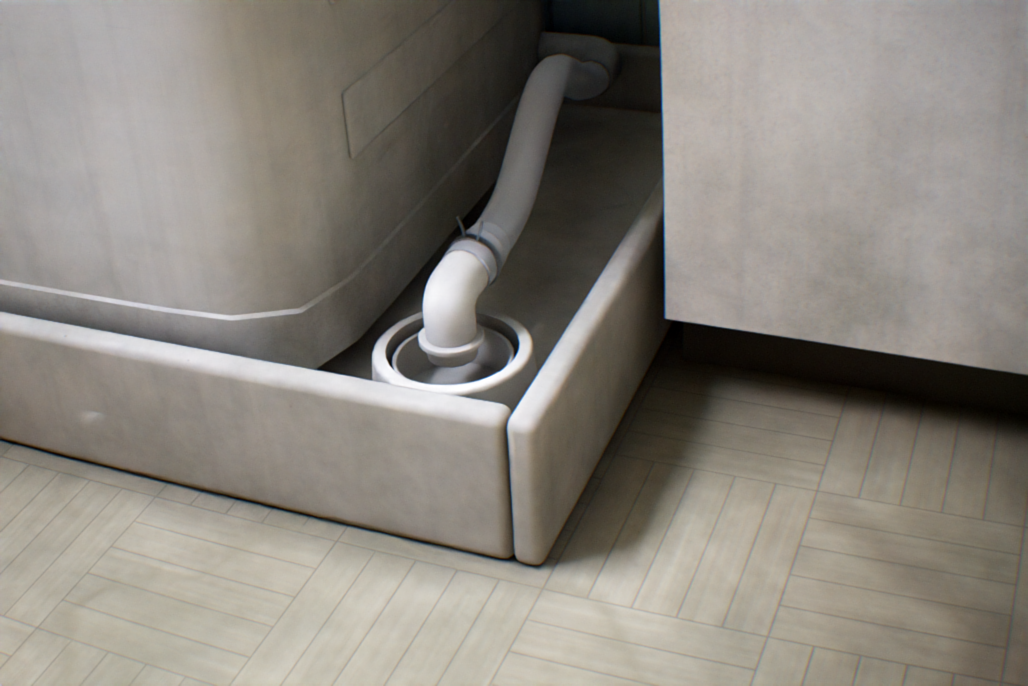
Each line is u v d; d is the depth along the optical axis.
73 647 0.957
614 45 1.447
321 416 0.985
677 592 0.927
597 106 1.484
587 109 1.480
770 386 1.113
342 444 0.990
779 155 0.958
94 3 0.933
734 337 1.126
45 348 1.089
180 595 0.992
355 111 1.019
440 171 1.179
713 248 1.023
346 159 1.026
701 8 0.929
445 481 0.962
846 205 0.952
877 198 0.938
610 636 0.902
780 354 1.113
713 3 0.923
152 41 0.930
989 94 0.858
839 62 0.900
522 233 1.263
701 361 1.154
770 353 1.117
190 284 1.031
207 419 1.043
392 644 0.924
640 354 1.116
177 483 1.106
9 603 1.005
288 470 1.030
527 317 1.141
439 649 0.914
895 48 0.875
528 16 1.317
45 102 1.001
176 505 1.082
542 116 1.111
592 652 0.892
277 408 1.001
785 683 0.840
